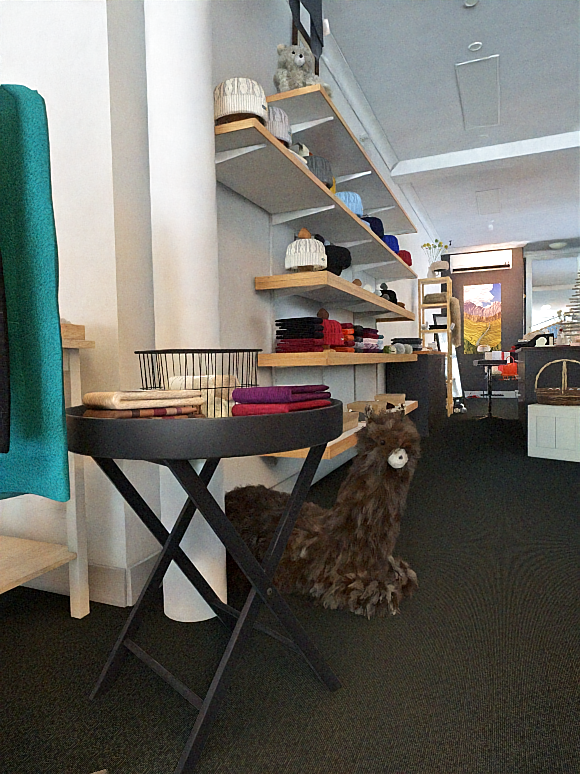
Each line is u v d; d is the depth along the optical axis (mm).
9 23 1810
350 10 3258
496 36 3553
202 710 1028
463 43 3625
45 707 1226
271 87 2820
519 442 4857
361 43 3600
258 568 1082
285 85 2465
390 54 3737
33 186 832
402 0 3177
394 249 4129
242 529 1849
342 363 2680
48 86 1755
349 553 1675
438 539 2305
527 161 5453
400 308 4208
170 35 1535
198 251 1581
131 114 1755
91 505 1774
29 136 828
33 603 1765
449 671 1333
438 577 1906
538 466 3785
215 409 1355
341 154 3116
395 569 1760
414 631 1533
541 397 4161
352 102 4290
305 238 2597
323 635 1521
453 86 4196
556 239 9804
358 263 4270
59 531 1839
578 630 1519
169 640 1511
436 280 7143
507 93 4326
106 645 1491
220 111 1801
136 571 1750
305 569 1734
